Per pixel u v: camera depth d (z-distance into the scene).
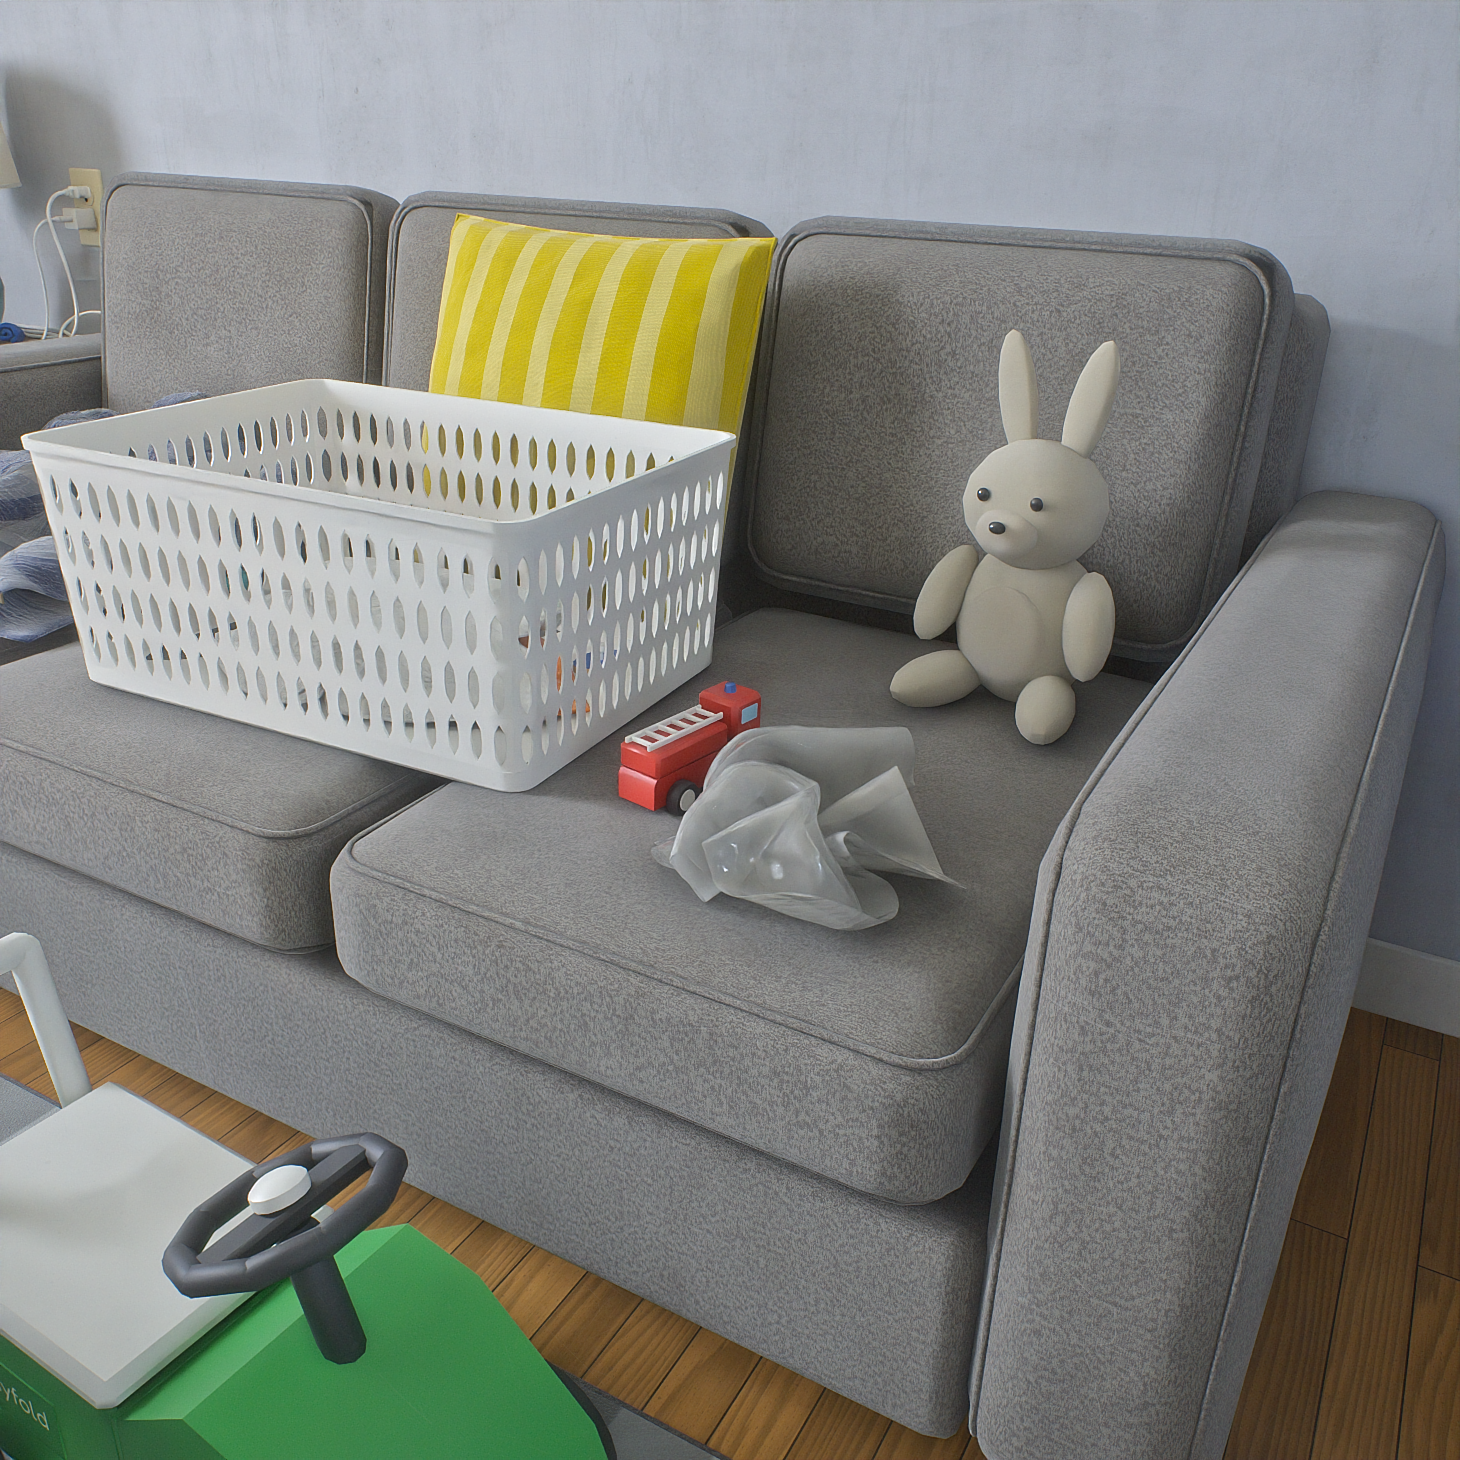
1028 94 1.380
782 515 1.377
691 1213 0.927
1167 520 1.191
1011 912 0.893
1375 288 1.288
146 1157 0.943
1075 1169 0.729
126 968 1.185
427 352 1.544
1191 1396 0.754
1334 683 0.833
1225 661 0.863
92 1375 0.781
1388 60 1.221
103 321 1.841
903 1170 0.781
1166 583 1.210
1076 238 1.212
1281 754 0.732
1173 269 1.168
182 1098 1.340
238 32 1.851
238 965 1.096
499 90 1.682
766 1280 0.913
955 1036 0.784
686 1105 0.849
